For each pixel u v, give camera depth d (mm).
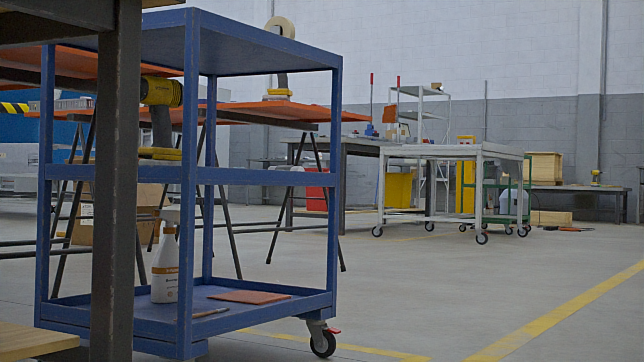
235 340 2085
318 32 13305
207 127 2148
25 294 2795
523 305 2847
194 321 1593
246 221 8117
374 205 7703
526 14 11346
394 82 12496
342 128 13011
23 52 2013
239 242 5359
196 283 2123
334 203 1920
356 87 12877
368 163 12728
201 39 1614
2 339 1157
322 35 13260
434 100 12110
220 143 13099
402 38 12432
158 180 1467
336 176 1921
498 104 11549
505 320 2516
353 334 2211
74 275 3358
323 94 13228
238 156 14207
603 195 10717
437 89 8810
